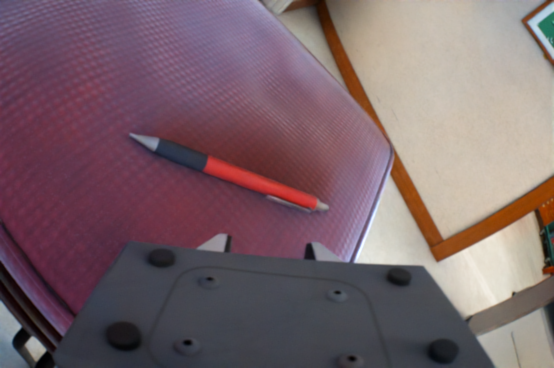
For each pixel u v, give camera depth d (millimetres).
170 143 194
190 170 209
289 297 71
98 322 54
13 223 135
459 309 1898
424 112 1902
